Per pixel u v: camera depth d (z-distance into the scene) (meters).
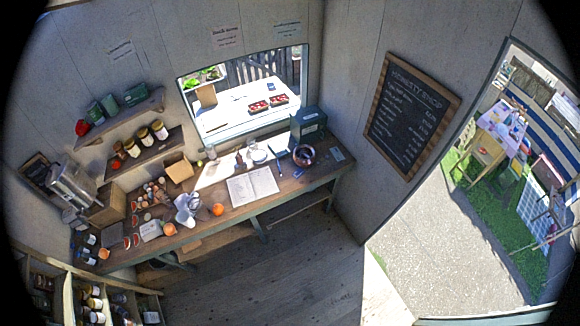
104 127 0.706
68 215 0.829
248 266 1.759
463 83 0.514
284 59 3.188
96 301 0.700
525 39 0.240
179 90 0.963
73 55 0.475
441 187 2.240
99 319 0.631
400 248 1.819
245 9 0.810
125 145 0.879
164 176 1.316
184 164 1.203
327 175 1.323
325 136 1.527
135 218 1.091
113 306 0.941
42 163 0.618
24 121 0.424
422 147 0.803
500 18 0.279
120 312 0.916
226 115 1.554
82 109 0.670
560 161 1.795
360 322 1.405
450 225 1.915
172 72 0.869
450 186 2.247
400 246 1.833
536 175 2.224
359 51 0.923
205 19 0.757
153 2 0.563
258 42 0.988
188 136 1.213
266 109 1.584
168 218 1.116
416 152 0.848
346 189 1.702
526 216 1.797
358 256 1.800
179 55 0.825
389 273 1.673
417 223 1.974
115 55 0.625
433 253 1.742
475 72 0.452
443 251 1.738
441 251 1.742
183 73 0.907
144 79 0.804
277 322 1.441
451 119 0.615
